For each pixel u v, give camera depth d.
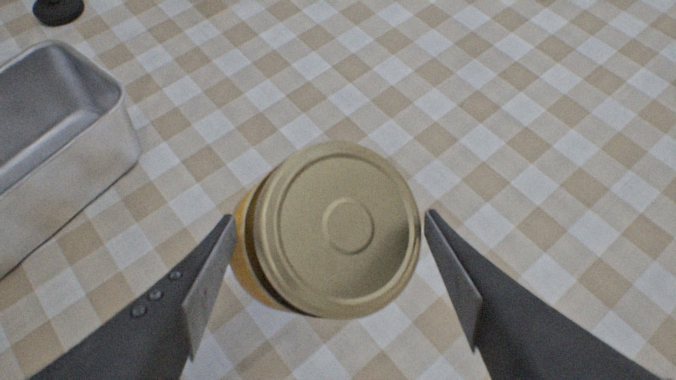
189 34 0.476
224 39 0.471
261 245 0.151
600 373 0.085
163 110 0.425
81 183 0.351
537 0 0.491
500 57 0.449
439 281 0.336
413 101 0.424
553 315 0.103
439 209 0.366
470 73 0.440
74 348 0.095
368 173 0.172
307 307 0.153
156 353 0.097
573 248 0.347
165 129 0.413
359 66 0.447
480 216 0.362
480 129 0.406
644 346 0.310
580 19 0.474
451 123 0.410
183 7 0.498
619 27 0.467
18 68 0.362
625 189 0.372
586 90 0.426
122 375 0.087
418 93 0.428
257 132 0.409
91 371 0.087
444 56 0.452
